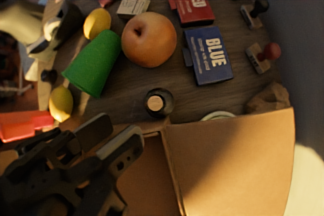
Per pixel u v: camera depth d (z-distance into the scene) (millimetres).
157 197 234
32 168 52
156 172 235
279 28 207
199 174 107
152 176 235
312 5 102
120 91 243
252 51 212
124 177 237
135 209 236
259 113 76
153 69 241
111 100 243
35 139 79
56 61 250
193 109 237
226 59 215
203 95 237
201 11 217
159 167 235
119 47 213
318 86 144
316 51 131
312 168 155
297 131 213
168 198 234
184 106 238
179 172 119
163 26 162
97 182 50
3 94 1054
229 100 235
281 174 66
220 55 216
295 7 140
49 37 210
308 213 127
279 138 68
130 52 175
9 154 94
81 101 246
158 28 160
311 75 157
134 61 188
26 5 261
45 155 65
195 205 112
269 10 213
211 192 101
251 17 212
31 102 1188
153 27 158
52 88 250
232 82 235
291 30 175
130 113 242
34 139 79
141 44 164
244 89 234
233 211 89
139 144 90
